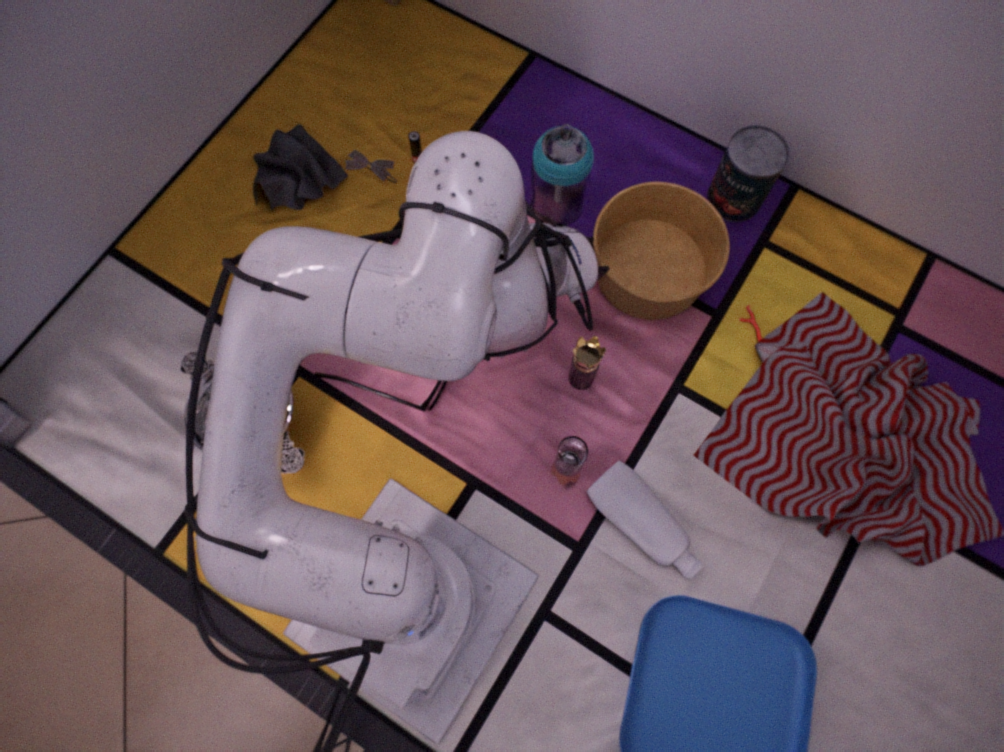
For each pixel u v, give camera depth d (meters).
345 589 0.536
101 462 0.867
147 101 0.891
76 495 0.855
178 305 0.931
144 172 0.945
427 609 0.559
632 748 0.765
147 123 0.908
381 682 0.708
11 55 0.719
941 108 0.783
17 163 0.784
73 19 0.755
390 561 0.544
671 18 0.880
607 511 0.824
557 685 0.787
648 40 0.926
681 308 0.900
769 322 0.919
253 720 1.487
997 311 0.922
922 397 0.866
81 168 0.858
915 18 0.721
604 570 0.824
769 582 0.819
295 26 1.049
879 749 0.765
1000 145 0.780
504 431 0.876
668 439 0.872
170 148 0.963
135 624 1.547
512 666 0.793
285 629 0.796
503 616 0.798
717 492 0.852
